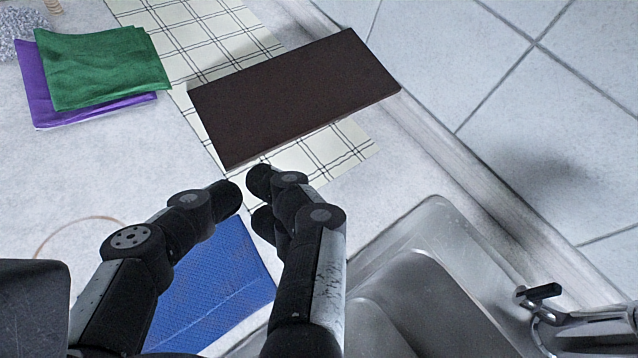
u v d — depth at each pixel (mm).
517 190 426
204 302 339
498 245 437
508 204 425
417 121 485
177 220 171
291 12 612
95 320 112
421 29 430
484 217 456
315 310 98
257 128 437
